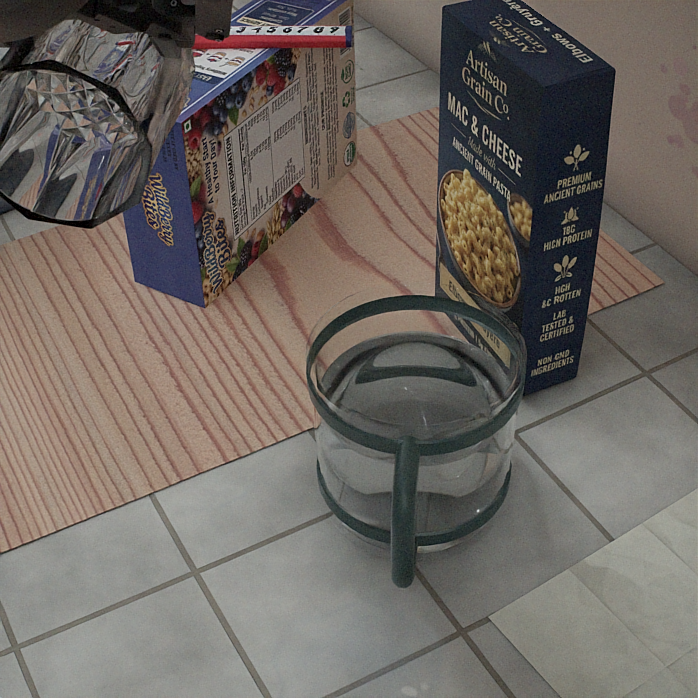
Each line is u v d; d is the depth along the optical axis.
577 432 0.658
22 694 0.533
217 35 0.394
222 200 0.723
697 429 0.657
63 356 0.716
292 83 0.751
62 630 0.562
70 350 0.720
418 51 1.004
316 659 0.547
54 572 0.589
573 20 0.790
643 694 0.525
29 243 0.809
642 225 0.803
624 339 0.718
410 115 0.929
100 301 0.757
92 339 0.728
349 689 0.534
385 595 0.575
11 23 0.304
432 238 0.800
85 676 0.541
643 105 0.755
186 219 0.704
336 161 0.843
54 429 0.667
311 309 0.745
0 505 0.623
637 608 0.563
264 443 0.656
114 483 0.634
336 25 0.719
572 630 0.554
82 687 0.536
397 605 0.570
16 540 0.604
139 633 0.560
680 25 0.693
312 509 0.619
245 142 0.724
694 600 0.565
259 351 0.715
